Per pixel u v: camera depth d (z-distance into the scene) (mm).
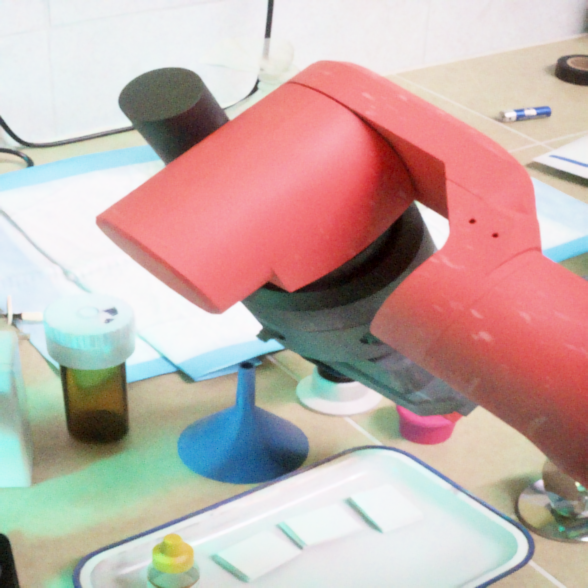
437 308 408
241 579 616
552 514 649
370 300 495
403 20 1259
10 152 1077
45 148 1122
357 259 488
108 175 1047
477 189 424
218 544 643
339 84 460
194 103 478
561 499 638
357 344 527
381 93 454
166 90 488
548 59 1321
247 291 457
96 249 926
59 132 1141
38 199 1000
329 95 458
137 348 821
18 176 1032
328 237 464
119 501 680
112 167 1057
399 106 449
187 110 478
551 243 938
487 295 402
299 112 457
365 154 453
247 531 652
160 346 814
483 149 433
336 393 749
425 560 625
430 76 1275
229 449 696
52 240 945
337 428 740
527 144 1118
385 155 456
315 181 448
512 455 709
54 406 765
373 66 1275
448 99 1219
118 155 1071
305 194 447
